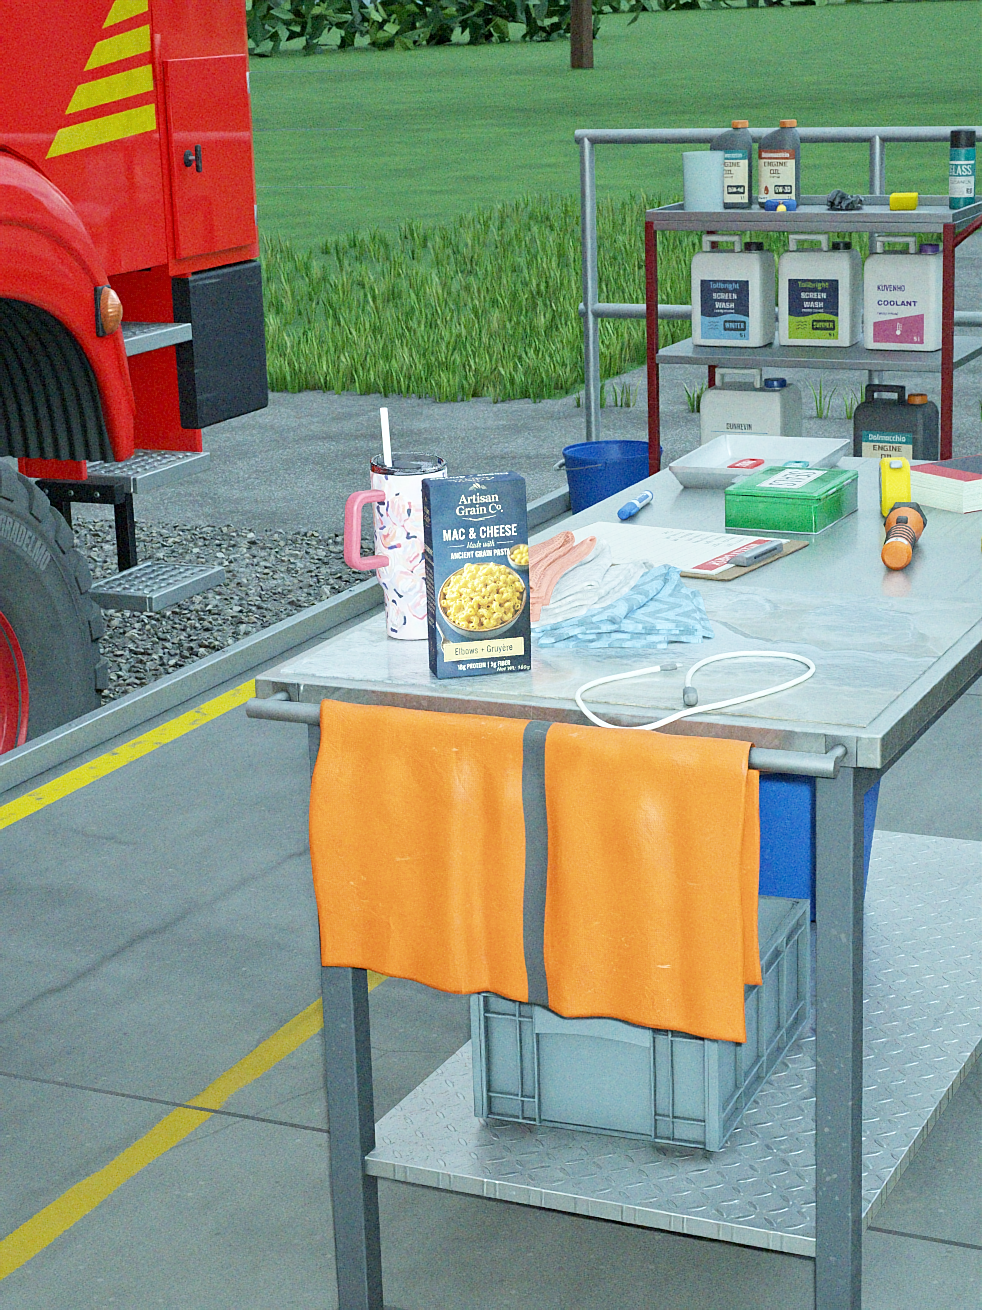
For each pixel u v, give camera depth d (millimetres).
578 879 2531
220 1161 3388
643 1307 2978
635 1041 2854
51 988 4001
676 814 2471
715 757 2440
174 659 7859
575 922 2543
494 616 2675
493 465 10899
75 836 4723
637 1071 2875
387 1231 3181
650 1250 3110
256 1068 3676
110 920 4286
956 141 6395
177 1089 3615
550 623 2831
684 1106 2863
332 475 10813
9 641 5519
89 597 5722
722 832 2452
